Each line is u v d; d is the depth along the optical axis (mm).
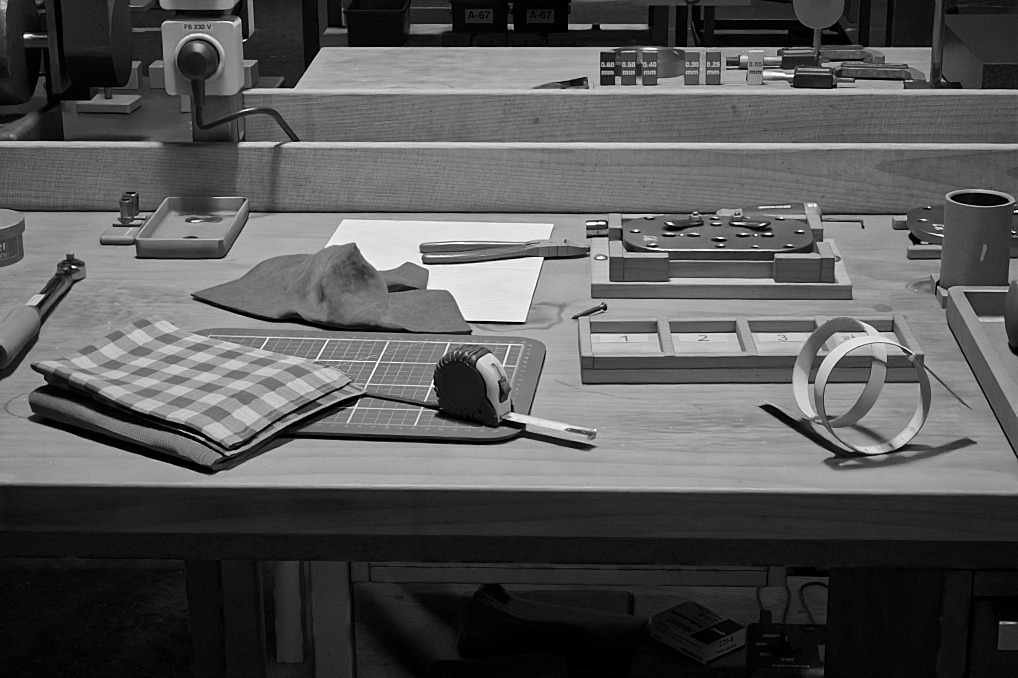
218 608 2227
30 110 2171
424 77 2417
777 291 1712
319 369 1489
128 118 2396
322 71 2456
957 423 1440
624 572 2241
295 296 1701
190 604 2227
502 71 2447
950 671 1423
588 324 1583
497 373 1425
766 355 1514
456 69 2461
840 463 1372
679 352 1520
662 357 1515
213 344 1532
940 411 1463
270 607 3036
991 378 1461
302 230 1930
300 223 1953
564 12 6359
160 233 1913
